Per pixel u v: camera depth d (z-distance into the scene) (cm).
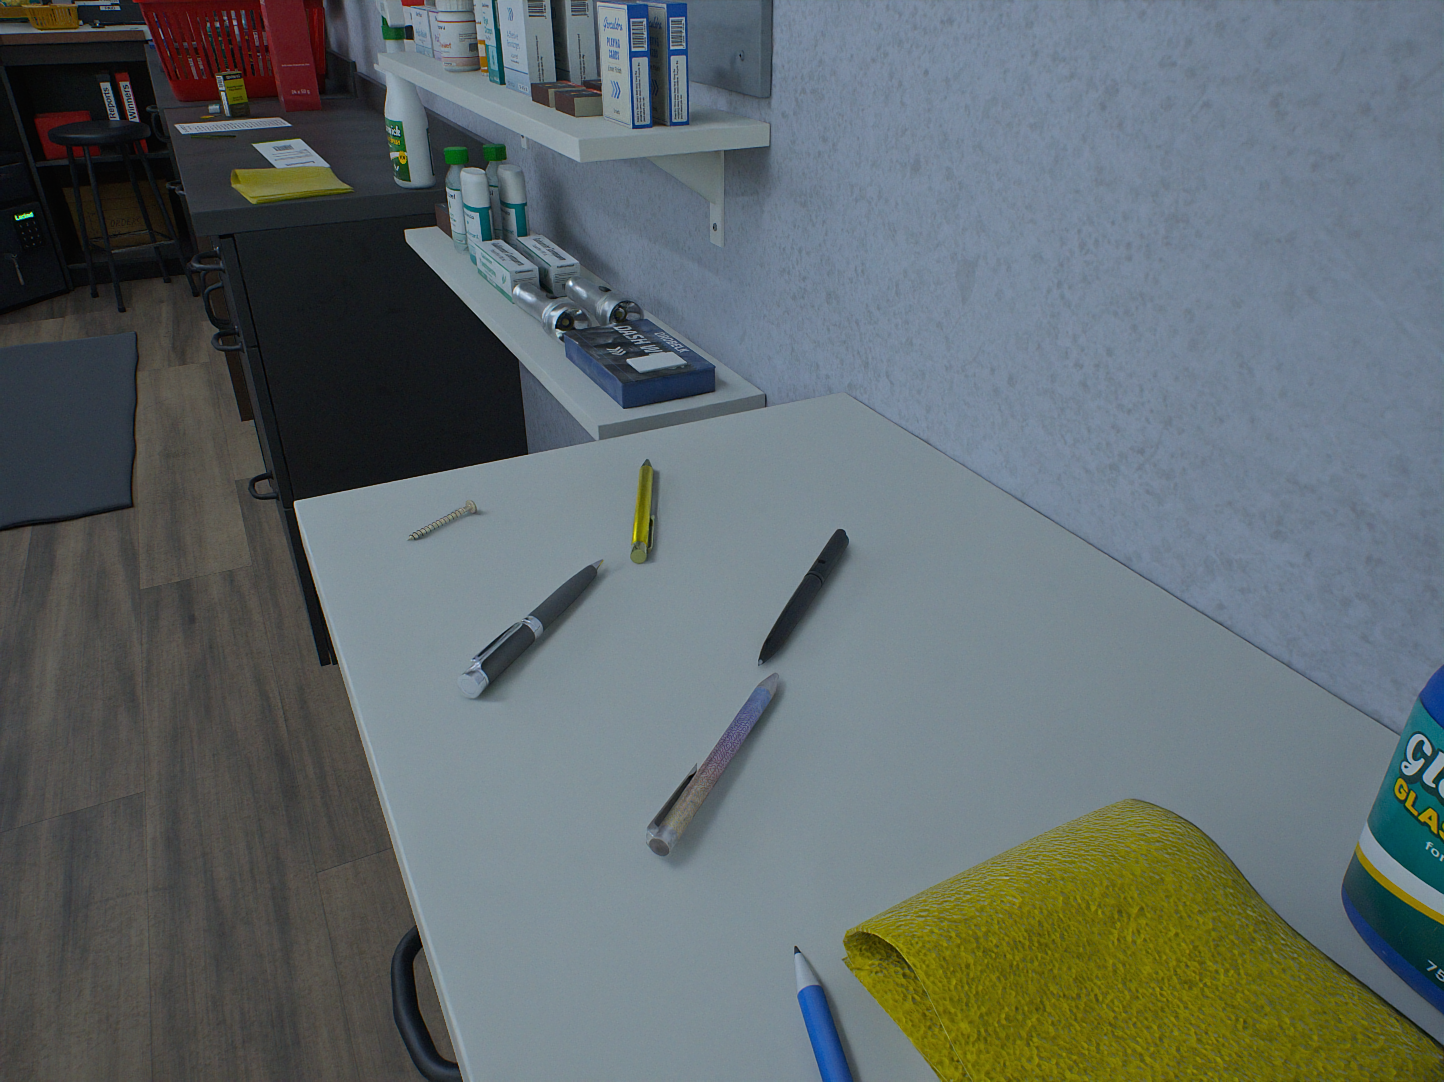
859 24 73.9
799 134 84.1
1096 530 63.9
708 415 97.5
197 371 347.8
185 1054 133.7
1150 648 54.7
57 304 413.0
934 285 72.8
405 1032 47.8
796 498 69.6
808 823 43.9
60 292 424.5
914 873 41.5
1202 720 49.6
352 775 178.4
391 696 51.4
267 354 162.0
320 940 148.9
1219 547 55.9
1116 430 60.6
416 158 160.2
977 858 42.2
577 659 54.0
